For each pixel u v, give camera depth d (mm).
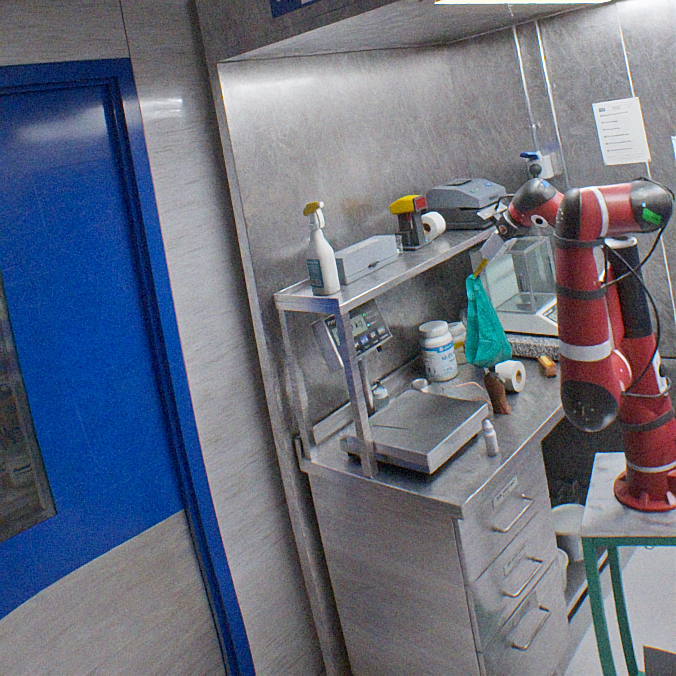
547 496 1894
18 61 1659
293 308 1903
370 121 2447
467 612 1590
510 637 1669
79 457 1657
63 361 1675
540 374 2204
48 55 1718
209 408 1901
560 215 1377
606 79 2445
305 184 2158
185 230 1932
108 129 1865
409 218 2310
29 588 1500
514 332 2457
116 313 1800
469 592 1581
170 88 1968
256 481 1974
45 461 1591
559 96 2574
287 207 2087
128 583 1675
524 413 1960
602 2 2425
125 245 1849
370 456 1775
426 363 2323
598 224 1336
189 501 1829
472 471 1704
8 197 1642
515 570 1728
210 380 1918
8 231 1629
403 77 2639
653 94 2340
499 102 2753
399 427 1849
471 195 2393
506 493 1745
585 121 2516
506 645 1651
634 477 1484
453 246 2208
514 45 2647
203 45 2079
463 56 2847
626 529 1384
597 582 1409
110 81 1860
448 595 1627
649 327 1491
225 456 1912
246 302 2050
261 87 2084
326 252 1908
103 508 1674
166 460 1833
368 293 1862
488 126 2801
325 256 1903
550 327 2326
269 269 1999
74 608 1563
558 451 2746
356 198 2327
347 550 1869
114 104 1858
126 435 1762
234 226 2059
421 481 1704
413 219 2277
